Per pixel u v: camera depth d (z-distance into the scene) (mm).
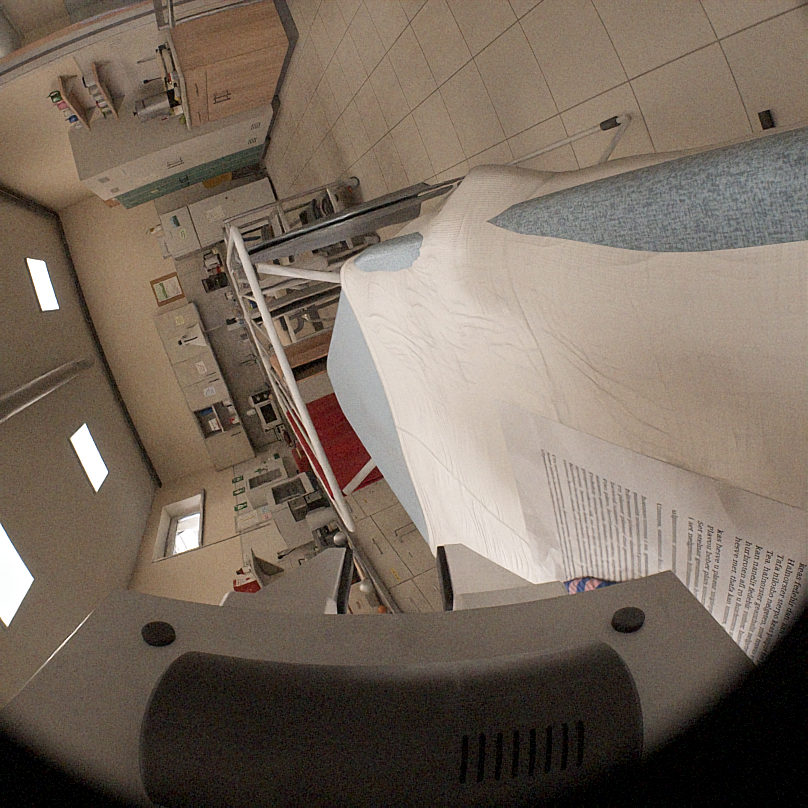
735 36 647
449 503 353
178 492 5882
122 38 2825
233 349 6632
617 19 924
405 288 294
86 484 4000
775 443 80
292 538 3700
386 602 2050
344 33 2441
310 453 1162
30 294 4390
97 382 5670
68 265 6112
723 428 98
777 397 78
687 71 808
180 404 6469
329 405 1478
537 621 67
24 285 4292
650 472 132
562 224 145
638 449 136
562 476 189
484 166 216
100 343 6163
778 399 78
